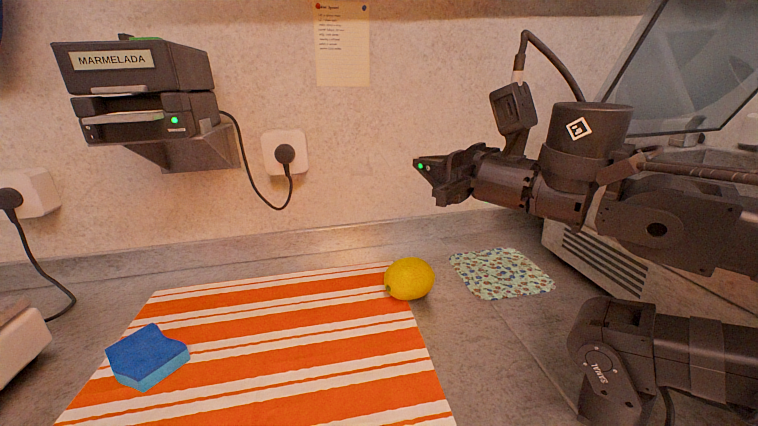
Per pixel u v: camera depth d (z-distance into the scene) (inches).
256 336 19.96
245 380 17.01
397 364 17.53
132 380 16.42
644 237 10.35
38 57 21.79
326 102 25.90
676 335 11.38
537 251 28.01
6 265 25.19
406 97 26.84
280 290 24.31
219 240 27.48
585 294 22.35
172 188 26.11
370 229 29.51
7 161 23.52
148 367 16.70
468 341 18.87
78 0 21.15
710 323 11.45
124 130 17.06
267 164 24.94
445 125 28.22
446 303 22.12
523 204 13.06
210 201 26.98
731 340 10.65
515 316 20.63
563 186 11.71
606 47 28.32
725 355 10.28
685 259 10.05
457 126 28.44
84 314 22.75
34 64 21.88
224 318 21.64
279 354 18.55
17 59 21.64
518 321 20.21
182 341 19.84
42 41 21.54
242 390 16.46
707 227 9.49
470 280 24.34
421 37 25.47
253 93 24.78
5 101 22.30
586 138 10.84
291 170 25.41
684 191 9.88
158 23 22.29
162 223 26.91
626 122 10.64
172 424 14.95
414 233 30.44
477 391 15.86
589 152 10.95
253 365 17.89
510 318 20.48
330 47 24.55
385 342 19.03
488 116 28.61
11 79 21.95
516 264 26.09
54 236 25.81
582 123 10.75
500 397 15.51
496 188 13.51
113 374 17.73
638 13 27.79
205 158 25.47
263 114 25.40
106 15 21.66
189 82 18.49
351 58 25.06
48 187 23.95
